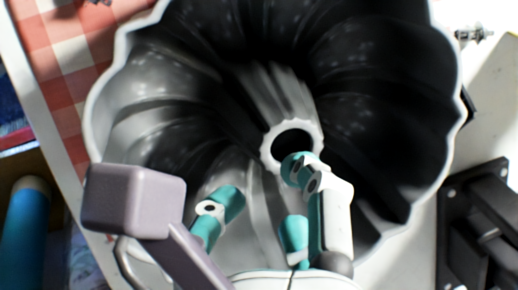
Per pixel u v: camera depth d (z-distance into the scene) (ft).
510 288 1.581
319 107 1.414
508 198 1.586
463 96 1.474
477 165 1.739
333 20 1.306
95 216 0.410
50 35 1.154
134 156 1.296
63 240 3.468
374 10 1.229
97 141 1.003
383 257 1.828
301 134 1.159
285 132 1.144
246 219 1.452
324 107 1.427
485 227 1.722
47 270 3.217
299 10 1.276
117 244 0.390
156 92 1.272
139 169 0.410
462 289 2.079
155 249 0.457
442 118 1.235
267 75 1.198
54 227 3.553
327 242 0.593
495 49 1.542
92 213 0.411
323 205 0.644
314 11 1.276
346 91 1.415
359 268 1.819
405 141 1.377
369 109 1.443
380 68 1.362
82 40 1.184
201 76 1.267
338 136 1.468
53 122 1.260
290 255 0.862
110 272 1.525
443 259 1.868
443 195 1.707
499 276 1.636
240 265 1.338
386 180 1.376
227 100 1.208
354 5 1.266
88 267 2.396
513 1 1.478
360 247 1.345
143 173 0.410
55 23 1.145
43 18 1.131
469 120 1.508
